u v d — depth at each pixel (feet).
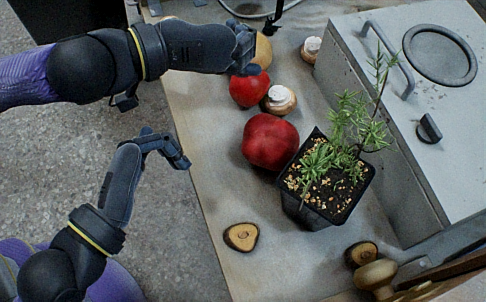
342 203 1.343
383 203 1.697
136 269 3.896
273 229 1.654
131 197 1.237
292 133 1.628
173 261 3.961
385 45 1.486
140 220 4.150
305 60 2.075
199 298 3.795
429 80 1.550
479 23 1.758
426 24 1.692
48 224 4.057
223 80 2.016
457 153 1.388
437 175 1.340
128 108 1.510
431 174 1.341
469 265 1.027
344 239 1.645
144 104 4.863
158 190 4.328
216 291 3.838
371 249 1.584
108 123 4.707
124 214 1.209
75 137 4.591
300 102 1.974
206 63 1.374
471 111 1.488
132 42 1.229
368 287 1.266
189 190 4.348
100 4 3.904
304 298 1.520
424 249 1.635
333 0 2.367
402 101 1.488
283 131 1.603
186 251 4.019
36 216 4.089
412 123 1.441
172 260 3.965
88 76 1.149
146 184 4.354
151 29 1.255
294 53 2.130
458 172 1.350
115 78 1.262
